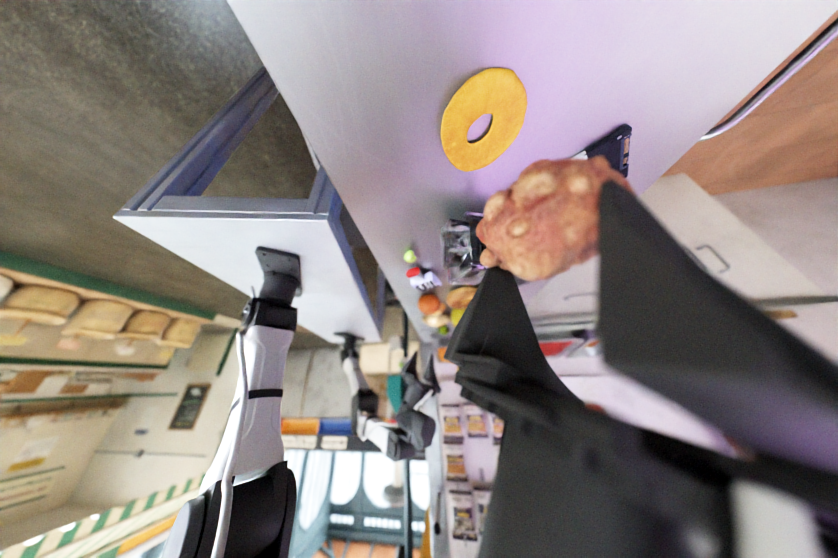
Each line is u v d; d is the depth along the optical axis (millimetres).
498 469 80
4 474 2578
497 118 164
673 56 139
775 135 958
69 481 3007
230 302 2716
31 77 720
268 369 276
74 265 1817
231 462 188
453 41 130
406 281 442
